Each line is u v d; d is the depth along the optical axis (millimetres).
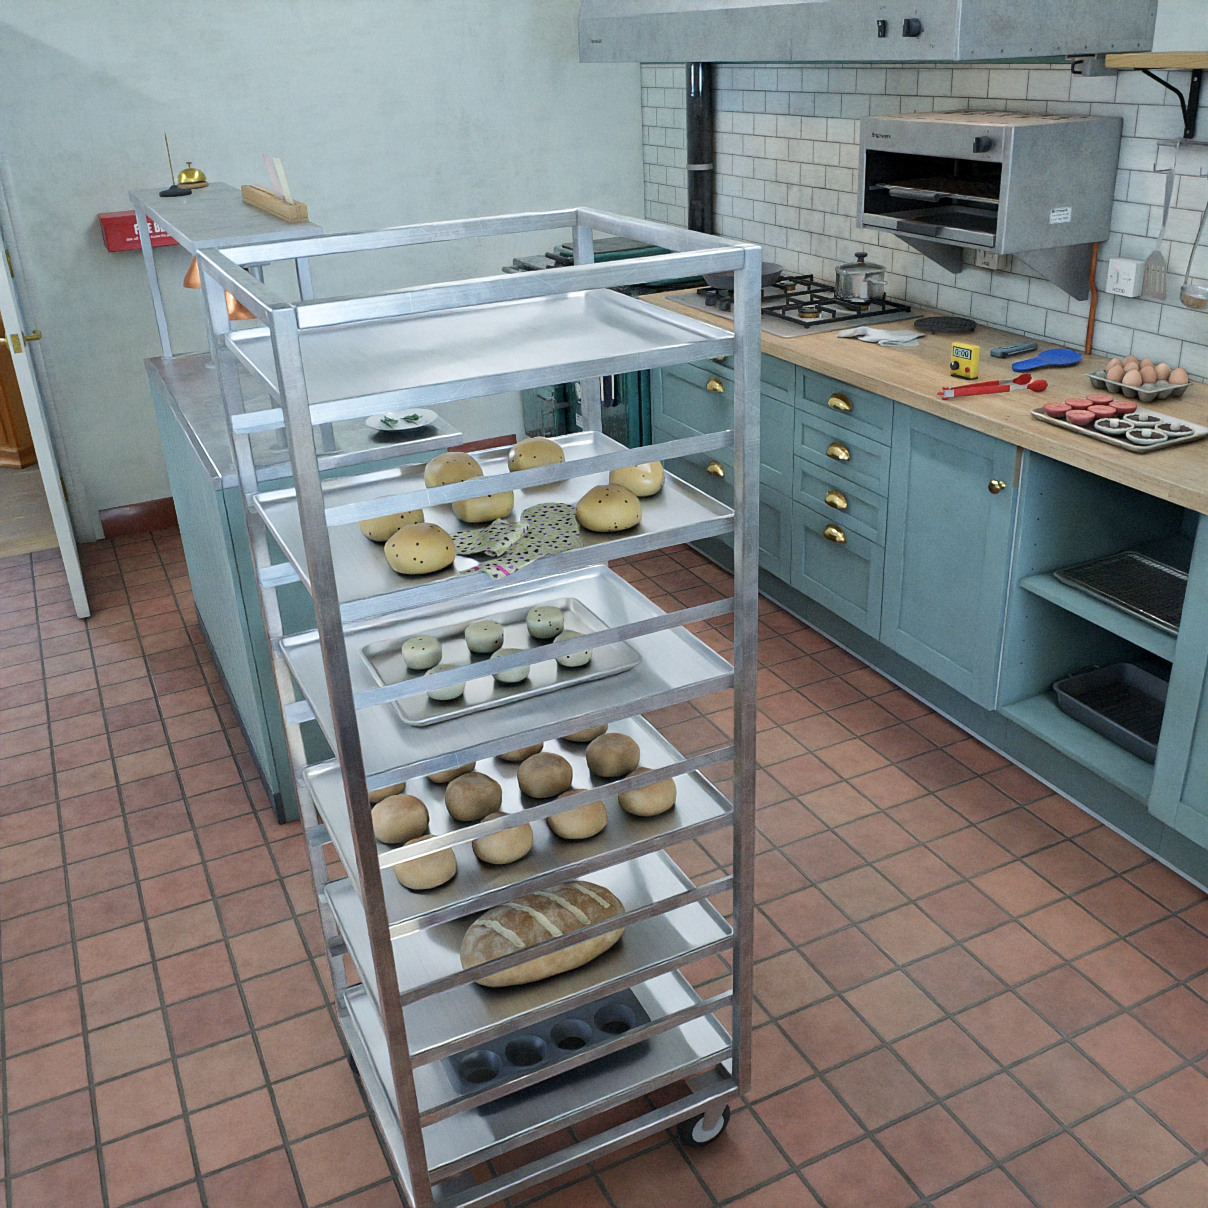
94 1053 2299
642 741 1995
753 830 1770
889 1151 2023
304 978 2467
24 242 4273
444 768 1519
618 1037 1878
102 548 4702
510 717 1622
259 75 4426
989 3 2588
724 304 3830
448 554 1484
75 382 4541
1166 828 2648
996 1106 2096
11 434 5639
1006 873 2674
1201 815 2468
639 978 1817
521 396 5376
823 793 2987
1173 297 2931
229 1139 2103
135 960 2536
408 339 1610
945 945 2473
